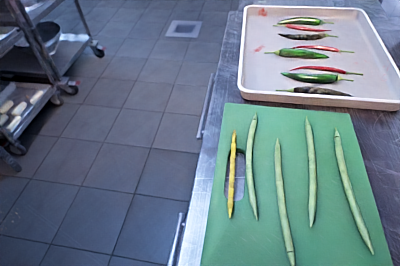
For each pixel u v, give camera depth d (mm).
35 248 1179
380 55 556
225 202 354
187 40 2307
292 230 326
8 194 1366
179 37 2347
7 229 1242
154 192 1337
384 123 451
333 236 319
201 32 2390
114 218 1255
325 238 318
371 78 528
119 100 1817
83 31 2496
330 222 330
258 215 340
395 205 354
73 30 2518
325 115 452
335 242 314
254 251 312
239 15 736
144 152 1509
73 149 1546
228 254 311
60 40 2023
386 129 442
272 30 669
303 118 450
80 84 1955
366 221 329
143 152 1509
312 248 311
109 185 1375
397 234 329
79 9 1880
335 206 344
